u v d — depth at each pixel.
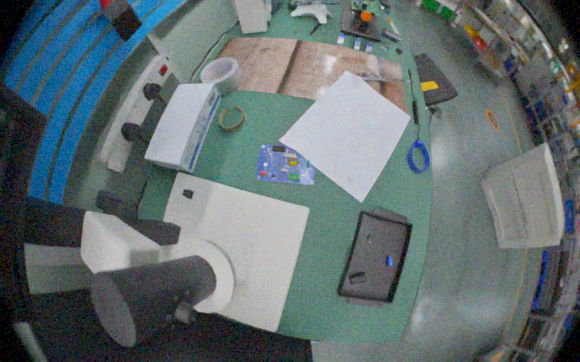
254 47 0.476
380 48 0.473
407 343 0.833
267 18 0.464
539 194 0.467
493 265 0.911
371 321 0.292
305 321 0.299
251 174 0.374
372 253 0.327
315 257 0.332
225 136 0.397
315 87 0.425
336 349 0.867
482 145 1.209
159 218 0.353
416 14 1.871
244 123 0.404
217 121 0.408
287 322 0.299
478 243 0.986
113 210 0.152
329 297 0.311
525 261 0.832
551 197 0.339
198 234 0.323
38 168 0.082
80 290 0.152
